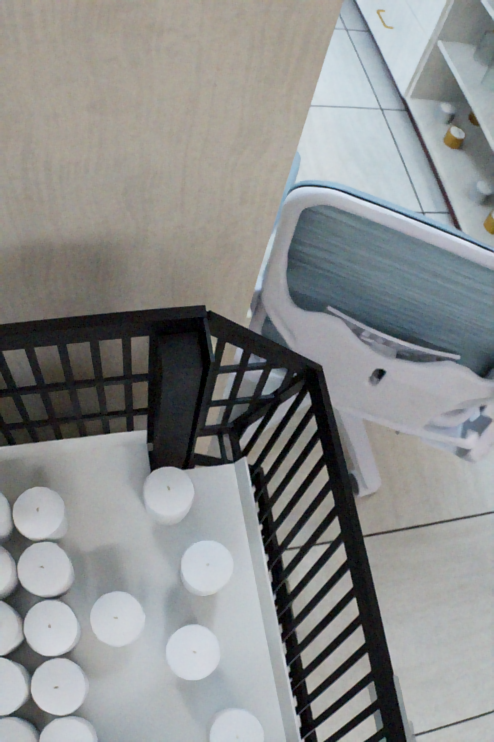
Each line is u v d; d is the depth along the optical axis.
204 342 0.345
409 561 1.556
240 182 0.444
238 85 0.358
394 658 1.461
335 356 1.002
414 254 0.754
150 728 0.423
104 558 0.460
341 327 0.957
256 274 0.565
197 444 0.974
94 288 0.534
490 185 1.878
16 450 0.458
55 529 0.420
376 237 0.744
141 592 0.456
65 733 0.373
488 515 1.640
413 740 1.397
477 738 1.423
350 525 0.402
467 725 1.431
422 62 1.902
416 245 0.726
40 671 0.385
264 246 0.526
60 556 0.414
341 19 2.332
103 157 0.393
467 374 0.965
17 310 0.539
